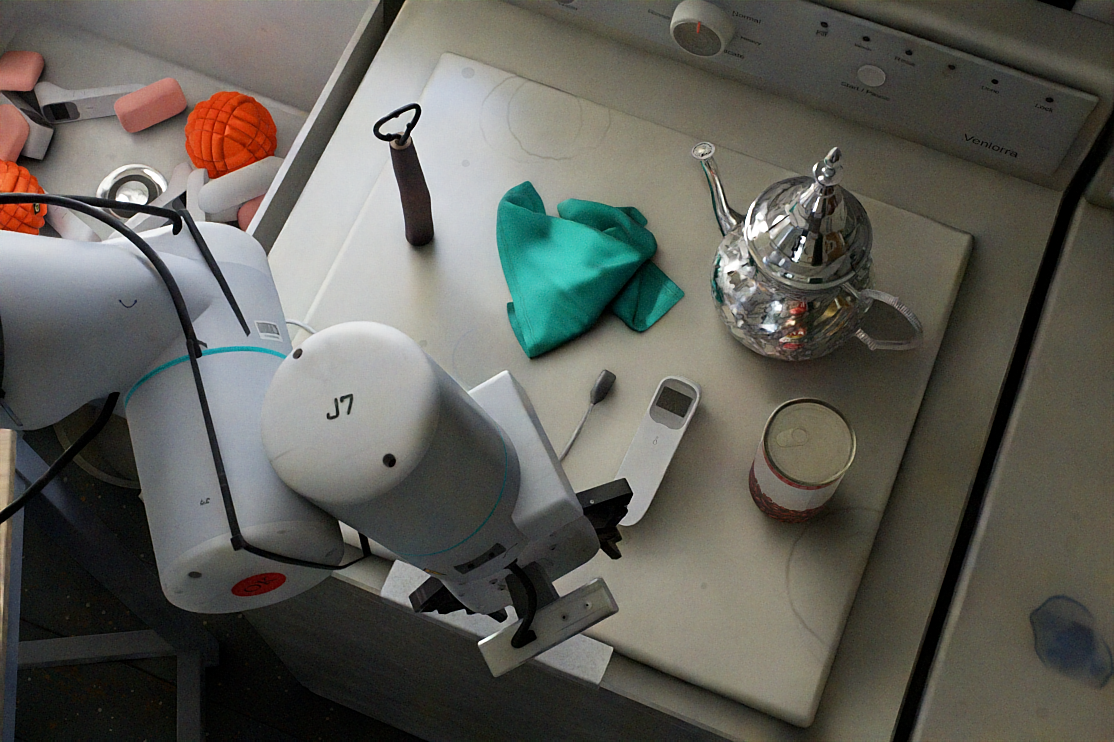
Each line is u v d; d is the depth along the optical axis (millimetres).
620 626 1237
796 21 1346
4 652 1267
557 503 851
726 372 1324
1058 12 1295
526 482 860
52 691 2154
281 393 758
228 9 1724
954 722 1230
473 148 1412
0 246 744
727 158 1408
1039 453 1320
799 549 1262
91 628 2189
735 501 1278
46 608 2201
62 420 2205
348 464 732
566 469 1289
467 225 1381
